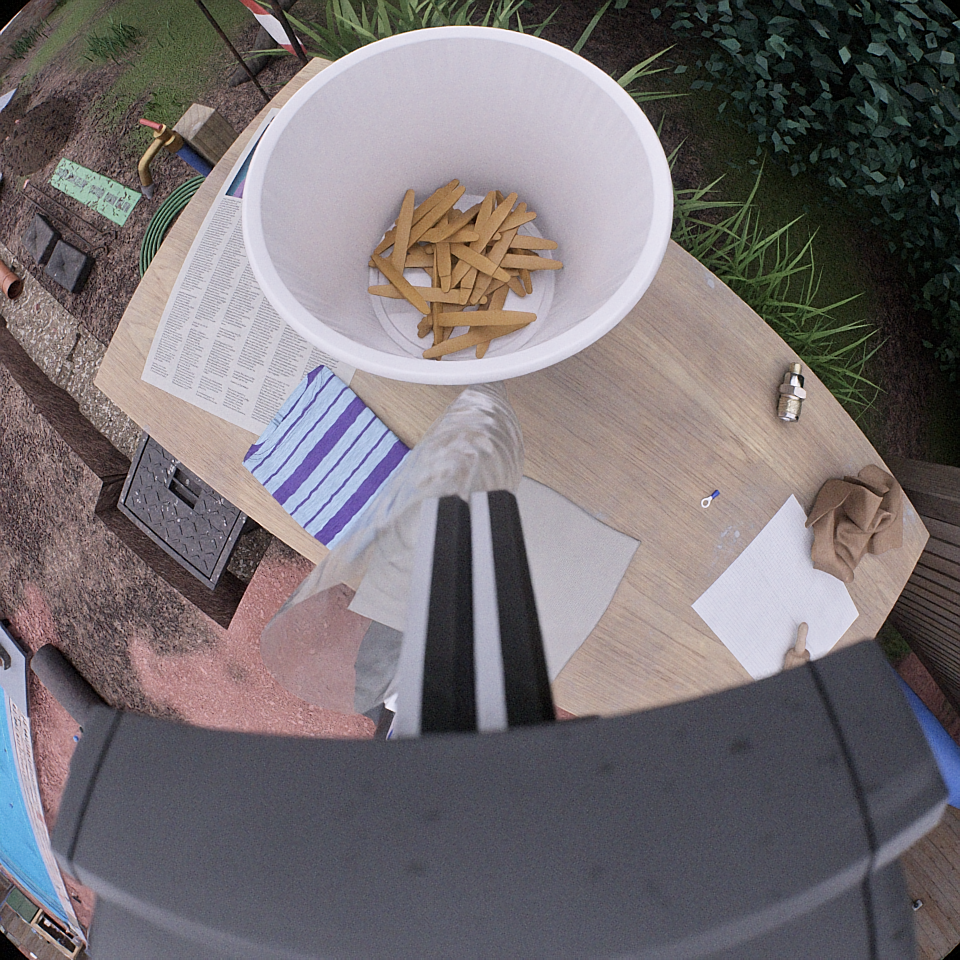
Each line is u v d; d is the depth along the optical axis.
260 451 0.511
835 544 0.548
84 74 0.999
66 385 1.584
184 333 0.493
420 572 0.074
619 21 1.138
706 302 0.506
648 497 0.540
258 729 1.530
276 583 1.433
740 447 0.534
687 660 0.577
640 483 0.537
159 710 1.519
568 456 0.530
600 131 0.272
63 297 1.242
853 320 1.349
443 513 0.090
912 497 0.621
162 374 0.499
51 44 0.831
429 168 0.410
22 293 1.457
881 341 1.363
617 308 0.252
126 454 1.614
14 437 1.316
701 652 0.576
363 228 0.429
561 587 0.553
